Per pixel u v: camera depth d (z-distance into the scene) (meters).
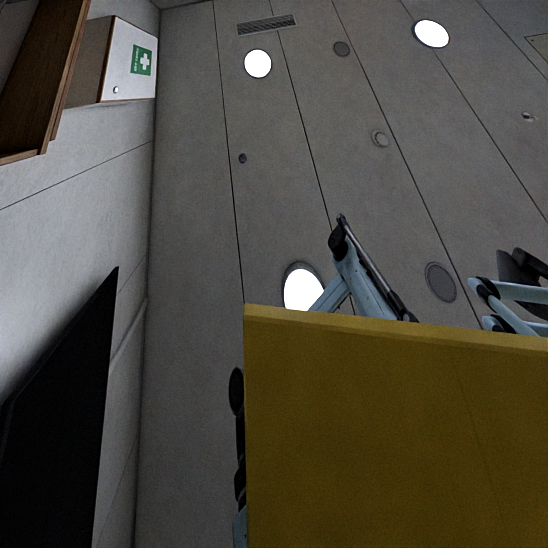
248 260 1.093
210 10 1.899
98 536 0.671
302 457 0.117
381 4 1.692
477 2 1.590
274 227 1.141
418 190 1.137
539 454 0.109
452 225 1.053
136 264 1.058
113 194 0.997
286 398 0.127
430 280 0.975
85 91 0.814
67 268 0.732
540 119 1.205
